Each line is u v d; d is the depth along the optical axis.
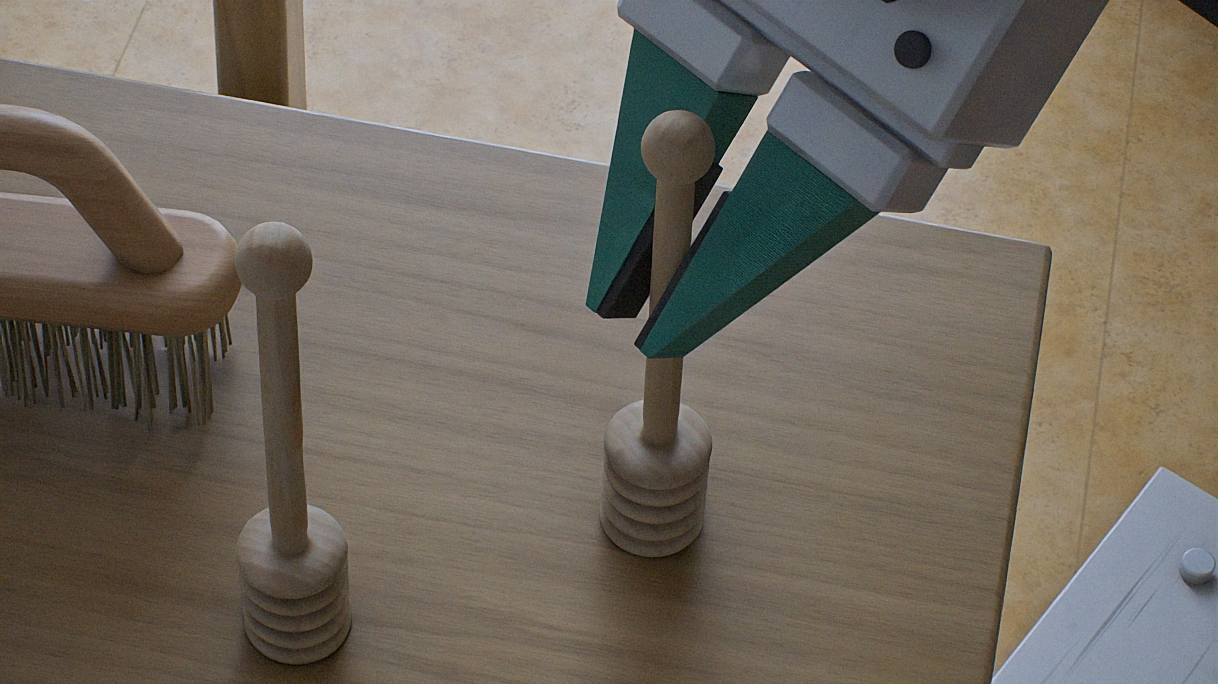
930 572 0.534
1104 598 1.422
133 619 0.519
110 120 0.600
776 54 0.473
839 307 0.575
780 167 0.463
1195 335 1.552
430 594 0.526
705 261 0.472
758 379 0.562
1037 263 0.585
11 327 0.535
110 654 0.514
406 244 0.581
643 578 0.530
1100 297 1.567
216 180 0.590
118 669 0.512
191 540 0.531
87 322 0.523
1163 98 1.669
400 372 0.559
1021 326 0.574
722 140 0.480
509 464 0.546
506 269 0.578
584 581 0.529
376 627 0.521
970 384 0.563
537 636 0.521
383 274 0.575
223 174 0.591
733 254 0.468
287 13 0.989
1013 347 0.570
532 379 0.560
